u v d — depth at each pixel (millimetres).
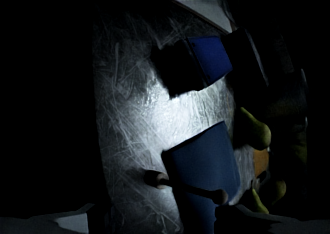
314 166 434
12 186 531
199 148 228
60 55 919
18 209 653
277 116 361
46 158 802
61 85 908
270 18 504
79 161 718
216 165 246
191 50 224
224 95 321
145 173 197
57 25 914
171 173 221
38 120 805
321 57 397
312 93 437
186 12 296
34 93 806
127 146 191
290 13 452
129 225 175
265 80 323
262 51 522
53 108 866
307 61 438
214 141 269
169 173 219
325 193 401
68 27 575
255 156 367
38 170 762
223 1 389
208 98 289
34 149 769
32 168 743
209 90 294
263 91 375
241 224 63
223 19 371
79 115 638
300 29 436
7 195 505
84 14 497
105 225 66
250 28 497
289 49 485
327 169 399
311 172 441
